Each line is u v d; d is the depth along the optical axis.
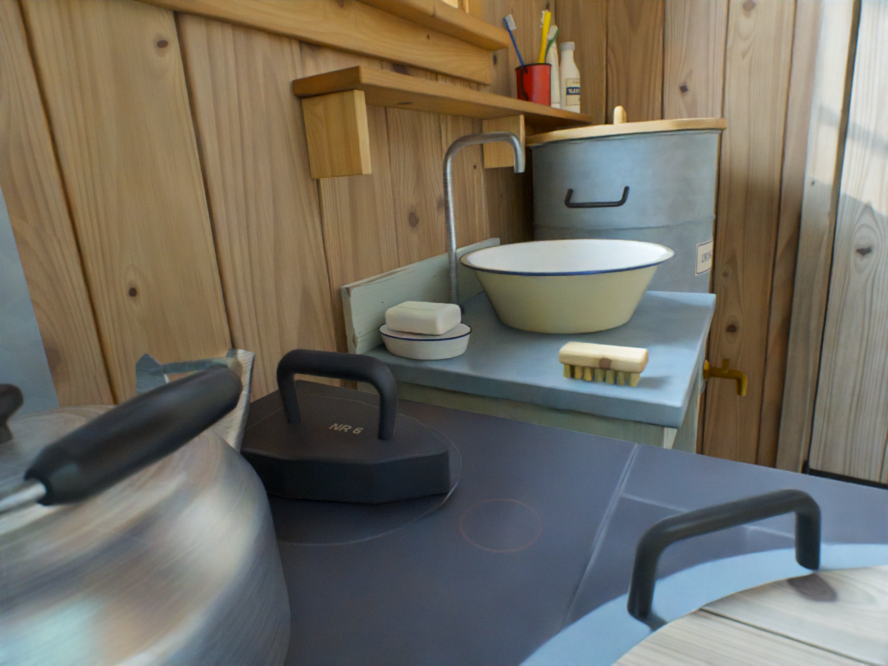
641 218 0.925
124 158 0.439
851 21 0.997
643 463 0.384
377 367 0.363
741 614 0.225
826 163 1.069
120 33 0.429
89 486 0.144
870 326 1.110
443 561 0.302
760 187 1.150
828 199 1.082
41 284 0.392
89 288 0.427
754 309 1.215
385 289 0.704
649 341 0.641
